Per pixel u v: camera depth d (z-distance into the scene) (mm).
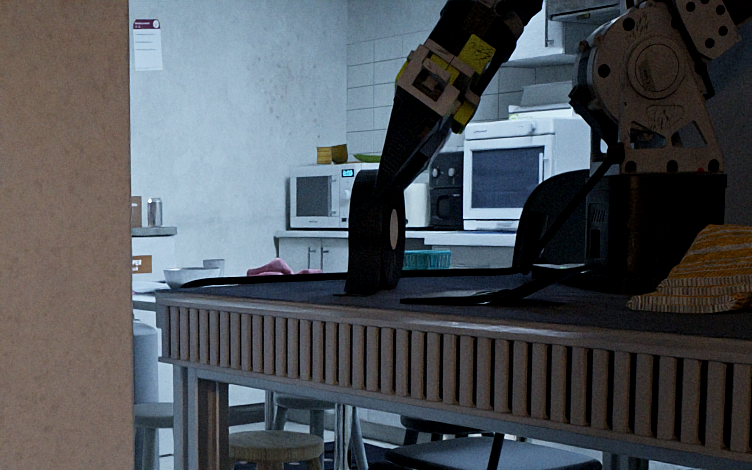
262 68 6071
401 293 919
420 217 5548
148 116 5783
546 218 2482
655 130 919
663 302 735
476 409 691
